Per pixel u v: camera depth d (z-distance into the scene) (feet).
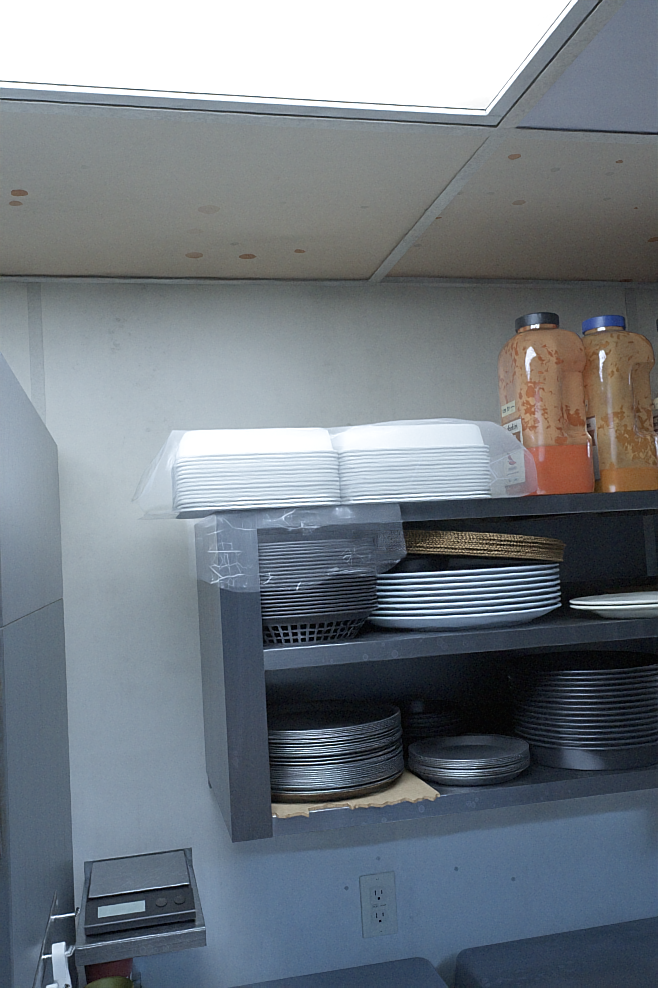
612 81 3.441
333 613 4.221
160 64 3.182
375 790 4.309
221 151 3.832
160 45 3.067
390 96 3.497
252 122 3.568
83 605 5.311
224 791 4.275
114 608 5.349
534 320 4.734
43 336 5.371
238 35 3.034
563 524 6.021
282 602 4.176
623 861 5.953
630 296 6.255
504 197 4.578
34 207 4.318
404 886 5.616
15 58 3.098
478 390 5.965
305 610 4.182
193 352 5.563
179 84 3.321
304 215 4.616
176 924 4.467
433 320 5.930
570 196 4.617
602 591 6.038
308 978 5.207
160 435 5.482
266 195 4.329
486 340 6.004
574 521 6.040
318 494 4.139
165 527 5.449
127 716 5.321
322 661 4.172
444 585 4.413
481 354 5.989
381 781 4.275
